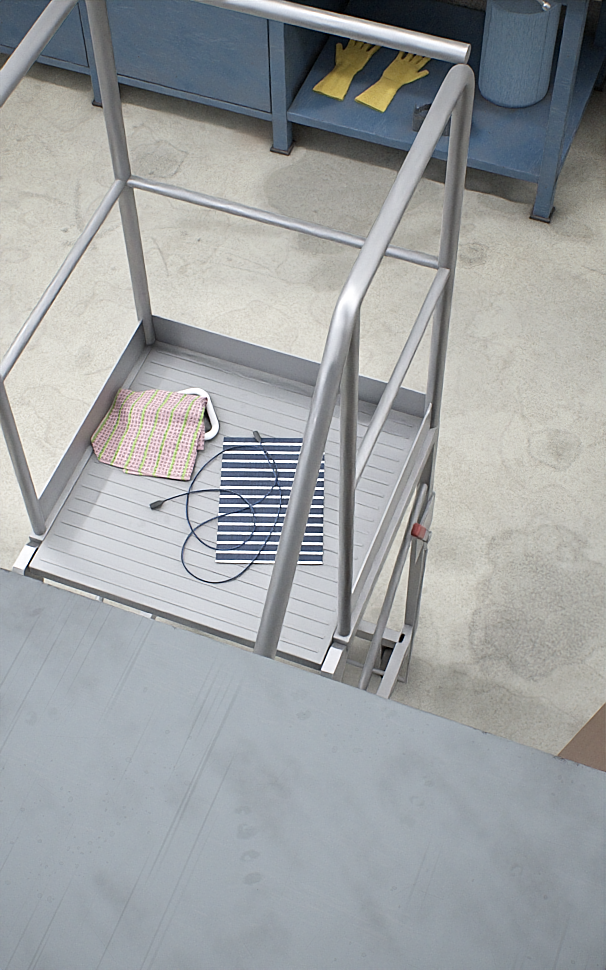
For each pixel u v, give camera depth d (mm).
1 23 4828
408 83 4737
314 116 4660
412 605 3563
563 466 4114
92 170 4793
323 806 996
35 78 5044
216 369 3055
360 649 3810
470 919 951
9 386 4308
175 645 1065
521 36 4429
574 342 4359
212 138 4865
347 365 2048
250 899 961
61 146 4857
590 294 4460
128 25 4627
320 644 2697
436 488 4082
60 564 2800
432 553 3966
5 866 977
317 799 998
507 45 4470
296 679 1049
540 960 936
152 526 2845
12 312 4465
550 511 4033
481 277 4506
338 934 948
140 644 1066
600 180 4724
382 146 4829
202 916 956
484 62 4589
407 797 998
